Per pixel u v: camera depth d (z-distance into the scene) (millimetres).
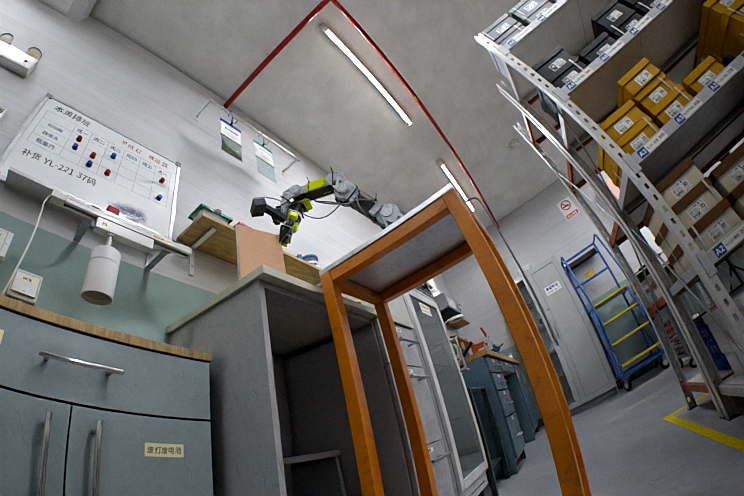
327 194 1205
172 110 1874
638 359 1900
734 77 336
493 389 1604
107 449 490
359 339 1105
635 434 698
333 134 2786
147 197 1338
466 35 2074
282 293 850
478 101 2547
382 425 891
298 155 2876
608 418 1234
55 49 1430
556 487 733
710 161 668
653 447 483
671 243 571
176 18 1942
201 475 571
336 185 1124
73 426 476
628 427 835
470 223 617
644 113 665
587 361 2218
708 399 439
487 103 2561
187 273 1279
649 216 677
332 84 2414
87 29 1731
